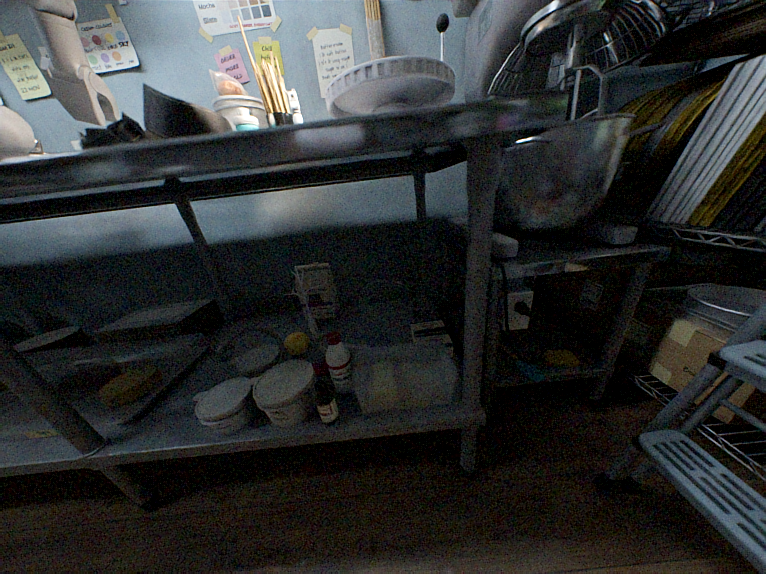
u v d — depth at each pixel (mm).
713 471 428
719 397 449
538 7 513
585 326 1006
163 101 384
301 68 895
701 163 568
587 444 740
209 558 593
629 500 607
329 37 860
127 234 1127
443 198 1111
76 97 592
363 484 706
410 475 715
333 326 1020
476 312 444
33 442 629
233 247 1172
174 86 904
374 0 796
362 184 1073
